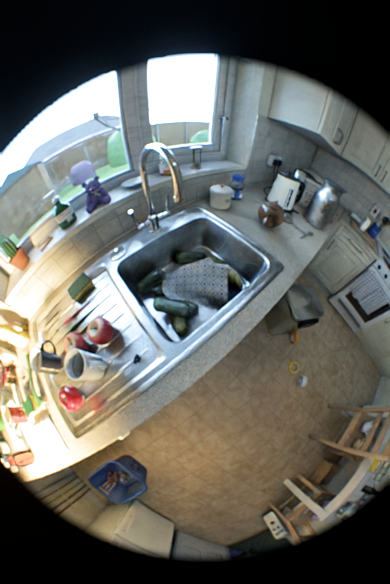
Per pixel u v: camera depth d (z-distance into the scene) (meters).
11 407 0.148
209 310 0.618
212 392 1.137
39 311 0.398
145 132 0.320
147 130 0.315
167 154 0.211
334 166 0.738
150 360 0.375
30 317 0.380
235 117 0.380
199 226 0.646
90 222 0.403
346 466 0.530
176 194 0.295
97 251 0.511
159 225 0.539
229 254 0.663
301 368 1.221
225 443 0.949
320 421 0.981
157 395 0.337
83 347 0.330
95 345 0.378
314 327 1.392
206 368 0.372
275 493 0.632
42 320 0.383
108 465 0.657
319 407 1.048
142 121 0.260
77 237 0.395
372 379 1.102
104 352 0.373
